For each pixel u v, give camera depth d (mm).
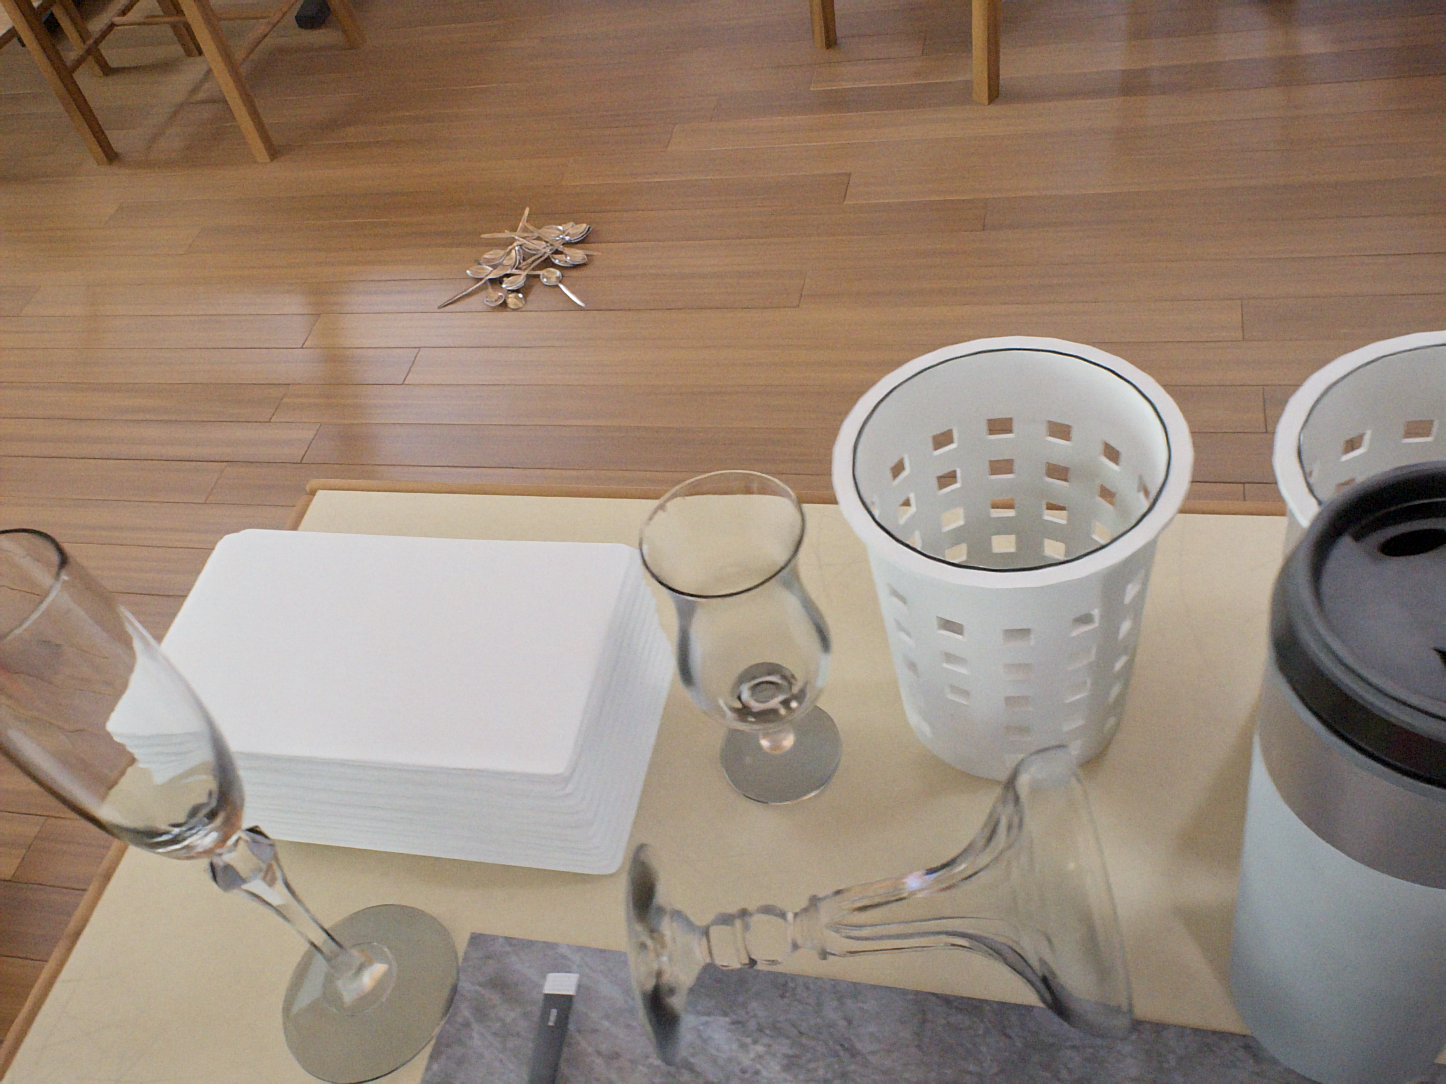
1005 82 2194
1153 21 2223
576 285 2060
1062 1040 441
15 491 1992
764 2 2533
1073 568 398
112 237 2429
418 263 2184
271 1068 491
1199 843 478
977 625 428
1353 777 293
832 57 2354
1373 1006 364
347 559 547
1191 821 484
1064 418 478
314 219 2337
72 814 1566
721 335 1912
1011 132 2099
